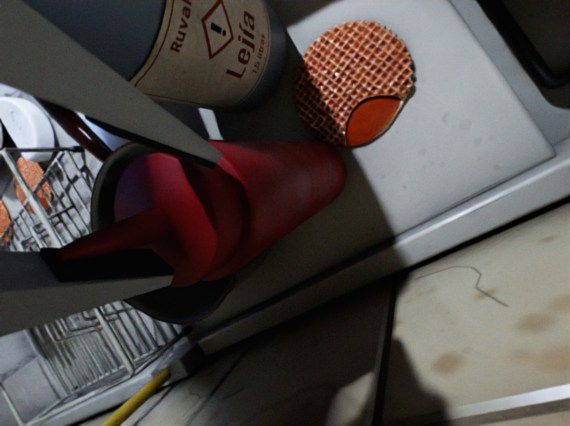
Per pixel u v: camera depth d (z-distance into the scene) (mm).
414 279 209
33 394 604
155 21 127
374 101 221
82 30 108
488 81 197
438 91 209
